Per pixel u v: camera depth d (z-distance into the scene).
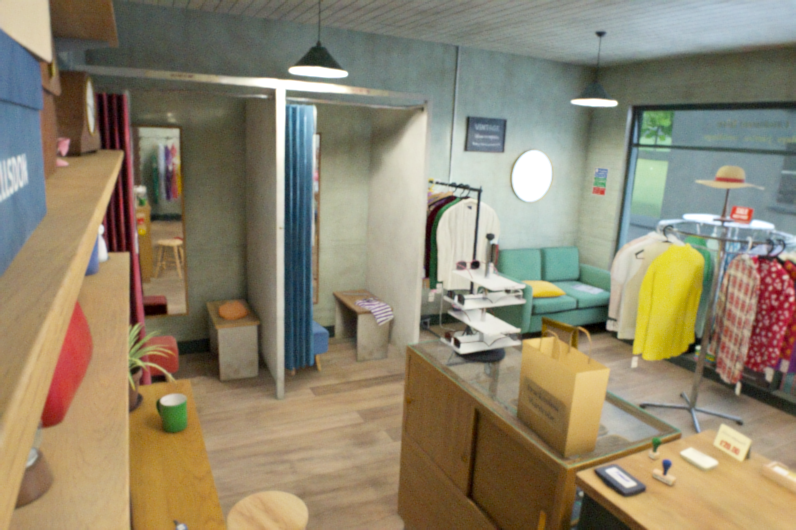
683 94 4.789
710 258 3.692
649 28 3.744
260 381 4.026
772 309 3.049
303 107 3.417
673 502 1.340
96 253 1.506
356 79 4.558
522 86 5.315
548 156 5.657
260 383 3.994
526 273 5.464
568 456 1.531
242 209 4.384
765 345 3.106
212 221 4.300
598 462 1.540
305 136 3.442
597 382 1.500
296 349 3.764
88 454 0.672
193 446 1.573
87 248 0.344
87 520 0.556
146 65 3.839
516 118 5.369
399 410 3.705
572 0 3.176
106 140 2.961
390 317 4.430
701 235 3.229
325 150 4.580
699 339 4.728
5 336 0.171
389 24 4.156
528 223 5.739
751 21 3.315
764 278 3.118
